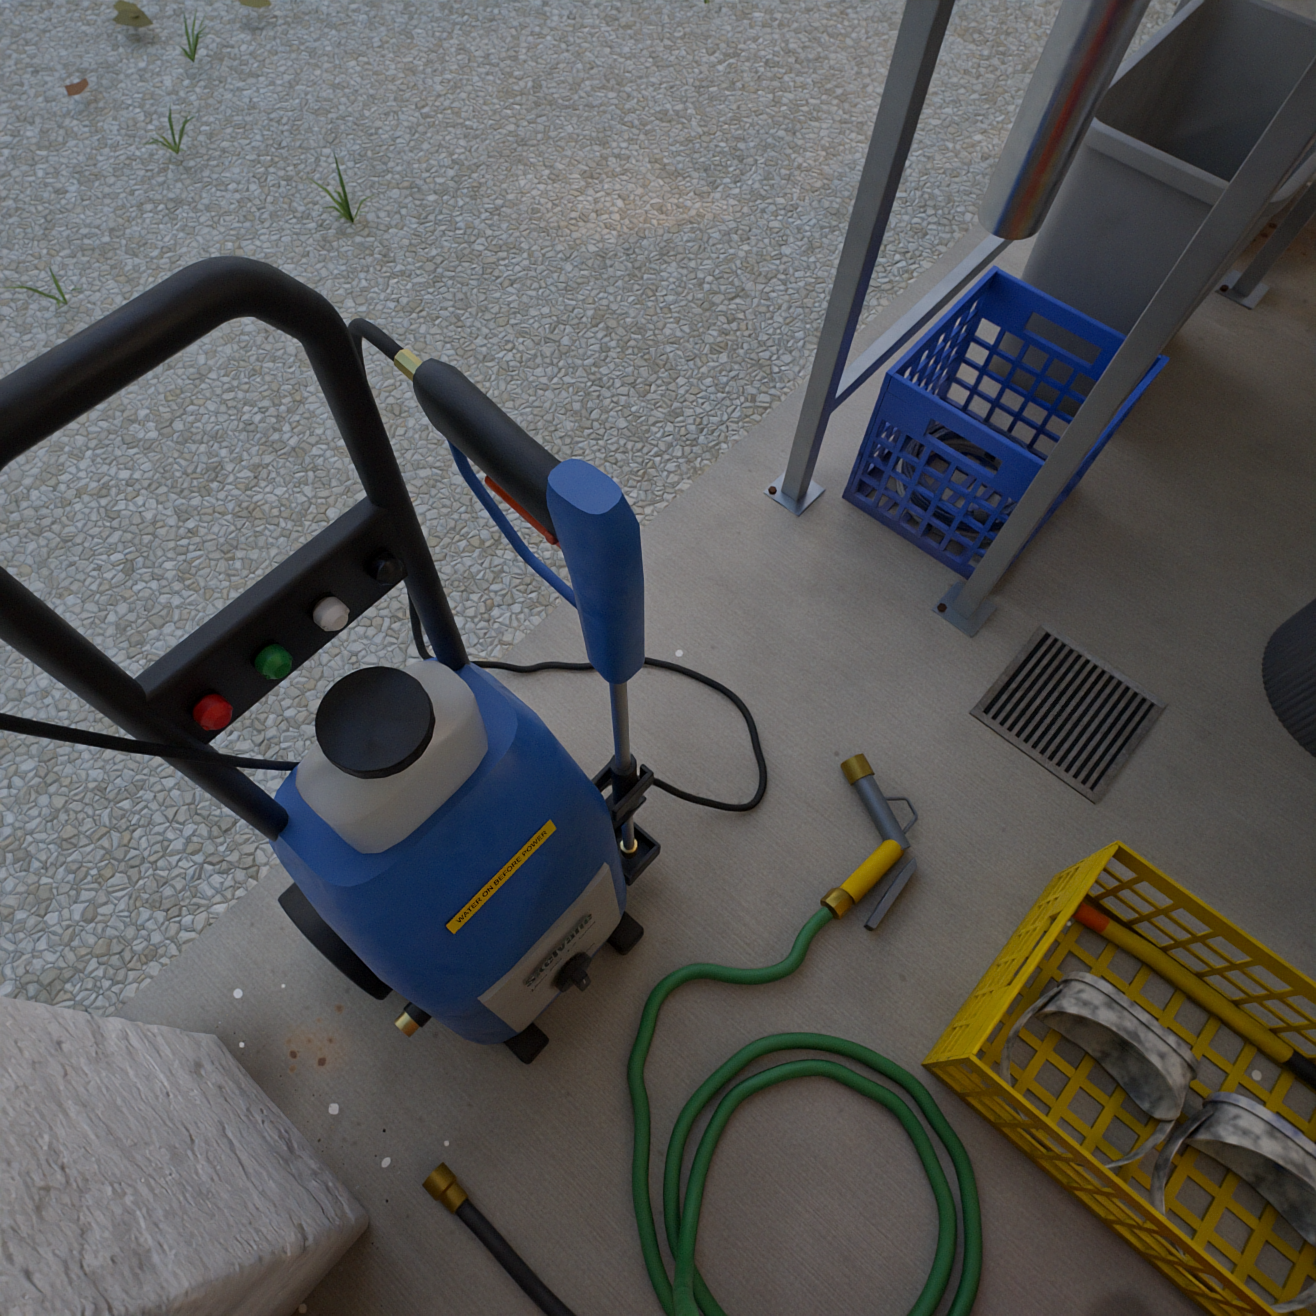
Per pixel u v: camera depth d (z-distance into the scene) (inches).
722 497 54.65
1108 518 54.31
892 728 48.28
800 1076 40.42
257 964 42.72
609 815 32.46
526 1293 36.79
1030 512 42.32
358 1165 39.18
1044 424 53.41
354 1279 37.41
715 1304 36.65
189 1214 25.64
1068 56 22.06
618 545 19.44
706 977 42.07
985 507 47.44
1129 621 51.27
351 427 19.20
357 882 25.82
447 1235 38.11
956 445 55.56
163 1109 30.00
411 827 25.89
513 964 31.19
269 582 20.62
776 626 50.87
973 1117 40.27
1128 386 34.65
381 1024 41.65
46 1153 22.38
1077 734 48.08
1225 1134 36.94
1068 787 46.97
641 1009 42.07
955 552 53.14
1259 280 60.91
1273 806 46.66
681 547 53.07
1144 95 50.15
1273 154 26.78
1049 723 48.42
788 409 57.68
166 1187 25.82
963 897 44.46
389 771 22.57
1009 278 48.42
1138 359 33.65
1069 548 53.36
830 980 42.71
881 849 44.43
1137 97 49.40
